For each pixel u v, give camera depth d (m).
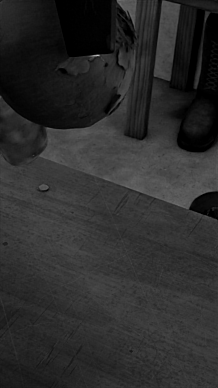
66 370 0.439
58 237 0.536
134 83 2.161
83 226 0.548
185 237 0.545
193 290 0.501
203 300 0.493
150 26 2.029
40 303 0.482
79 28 0.296
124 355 0.451
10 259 0.514
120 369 0.442
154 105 2.446
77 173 0.602
